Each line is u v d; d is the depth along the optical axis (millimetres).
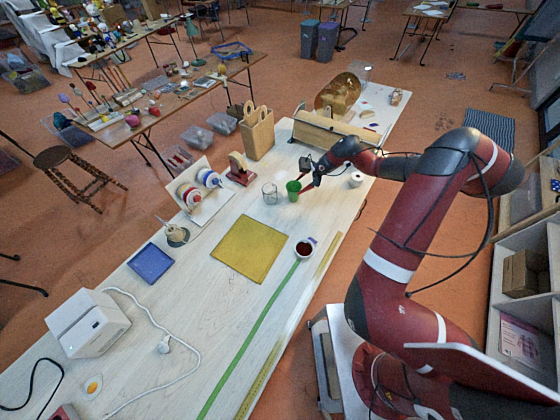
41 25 2520
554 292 1130
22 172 2605
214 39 5204
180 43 5123
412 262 415
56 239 2029
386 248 431
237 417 620
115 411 631
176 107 1928
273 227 993
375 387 579
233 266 884
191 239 972
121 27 3258
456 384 348
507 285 1506
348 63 4116
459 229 1938
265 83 3751
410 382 455
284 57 4399
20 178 2544
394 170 680
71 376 691
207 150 2726
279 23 5776
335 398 1062
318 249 921
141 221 2116
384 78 3702
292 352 1440
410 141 2687
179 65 4350
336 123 1125
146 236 2013
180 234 936
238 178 1157
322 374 1196
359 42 4743
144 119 1830
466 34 4796
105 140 1672
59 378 690
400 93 1789
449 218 2010
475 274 1699
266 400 1303
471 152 366
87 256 1913
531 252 1514
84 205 2263
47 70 4443
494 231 1914
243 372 682
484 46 4363
